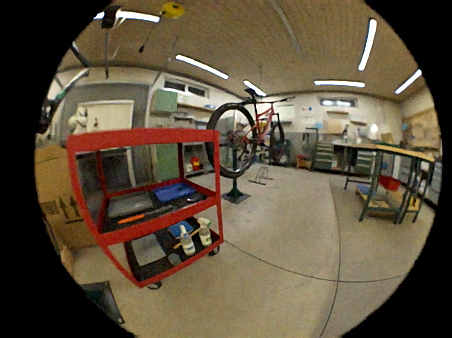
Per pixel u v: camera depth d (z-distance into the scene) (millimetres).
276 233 884
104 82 849
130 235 240
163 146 1854
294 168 3465
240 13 698
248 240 822
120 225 273
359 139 2306
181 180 854
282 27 893
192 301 268
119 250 401
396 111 1029
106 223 238
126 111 1422
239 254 675
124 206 405
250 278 468
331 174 2636
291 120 3687
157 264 378
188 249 503
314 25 629
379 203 687
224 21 858
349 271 282
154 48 1094
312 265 475
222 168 967
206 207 537
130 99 1492
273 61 1923
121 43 519
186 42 1222
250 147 4689
